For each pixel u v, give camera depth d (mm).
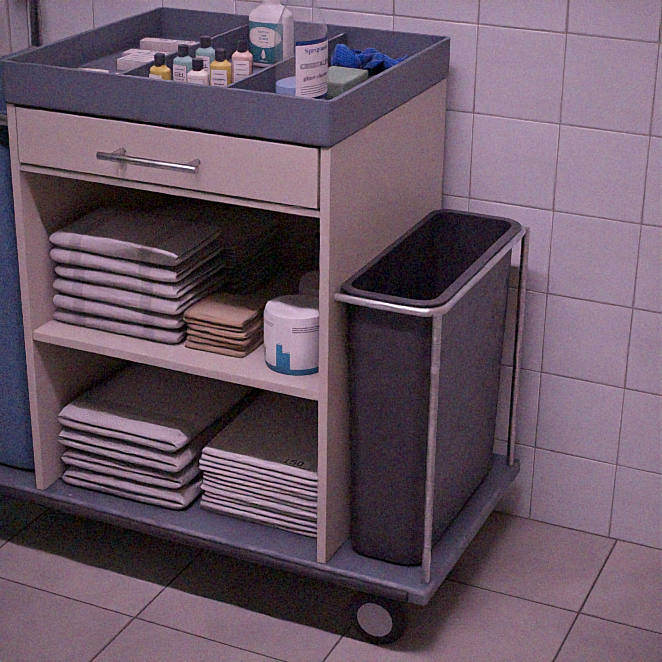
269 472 2340
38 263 2351
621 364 2514
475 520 2415
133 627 2377
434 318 2061
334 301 2125
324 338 2131
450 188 2531
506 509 2722
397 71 2181
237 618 2405
